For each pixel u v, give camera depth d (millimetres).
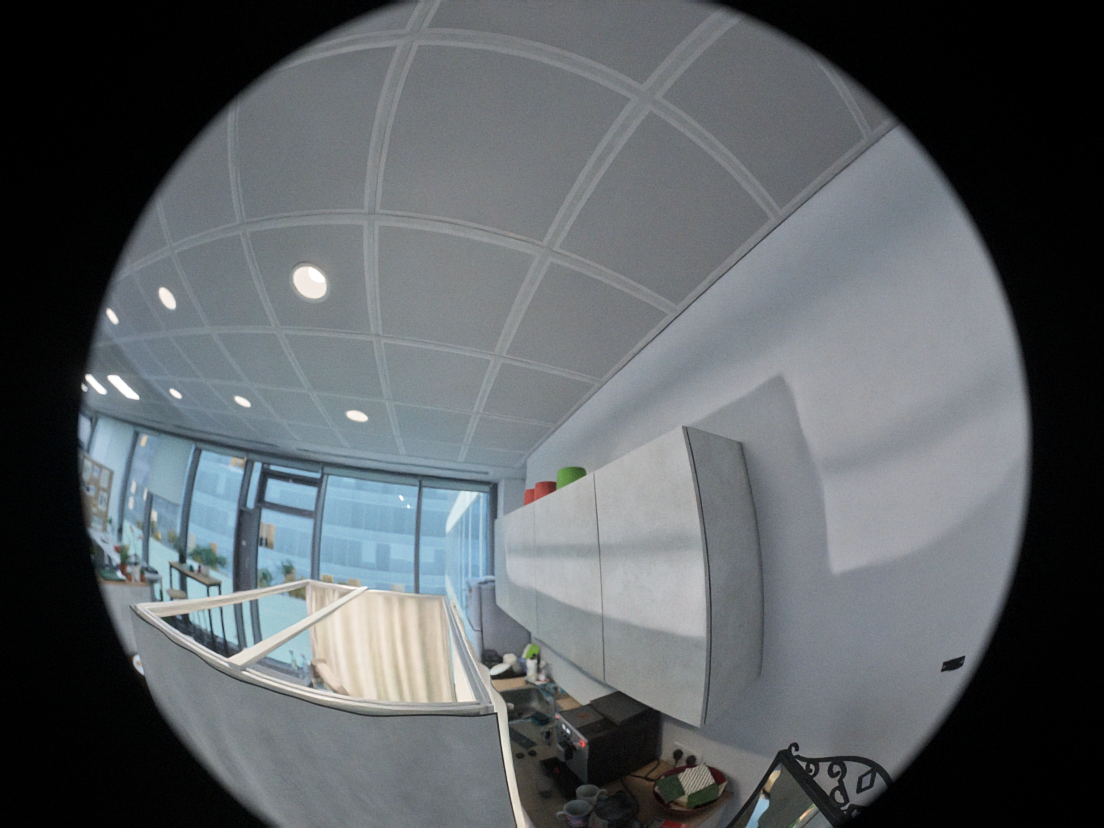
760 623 496
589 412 1616
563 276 829
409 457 2475
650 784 410
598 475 891
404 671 1121
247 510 1825
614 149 394
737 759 317
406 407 1598
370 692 943
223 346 654
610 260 762
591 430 1570
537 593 1231
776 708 334
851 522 359
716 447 627
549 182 500
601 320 1036
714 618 433
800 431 527
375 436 1975
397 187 430
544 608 1134
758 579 543
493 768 242
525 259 754
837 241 317
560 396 1598
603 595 760
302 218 378
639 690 516
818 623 358
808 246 417
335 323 853
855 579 308
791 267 496
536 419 1865
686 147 347
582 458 1628
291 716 134
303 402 1358
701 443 599
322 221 428
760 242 579
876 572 260
